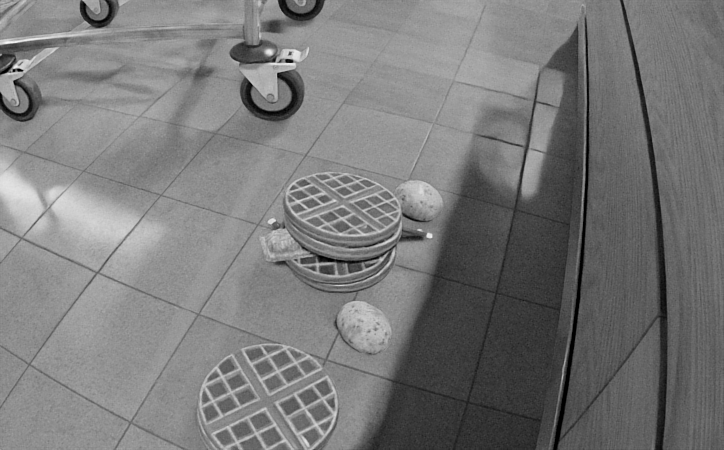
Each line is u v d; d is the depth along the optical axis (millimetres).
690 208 383
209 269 856
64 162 1033
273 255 813
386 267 845
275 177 1017
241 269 859
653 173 530
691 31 446
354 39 1428
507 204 991
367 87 1253
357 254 778
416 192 910
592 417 485
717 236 317
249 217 941
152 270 847
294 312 806
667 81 517
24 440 612
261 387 676
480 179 1038
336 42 1412
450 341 780
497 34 1508
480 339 783
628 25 824
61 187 978
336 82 1264
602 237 692
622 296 521
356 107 1191
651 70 597
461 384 729
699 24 422
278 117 1134
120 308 790
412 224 945
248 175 1019
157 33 997
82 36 993
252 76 1059
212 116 1152
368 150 1085
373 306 758
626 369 435
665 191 461
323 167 1042
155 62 1326
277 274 856
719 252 307
